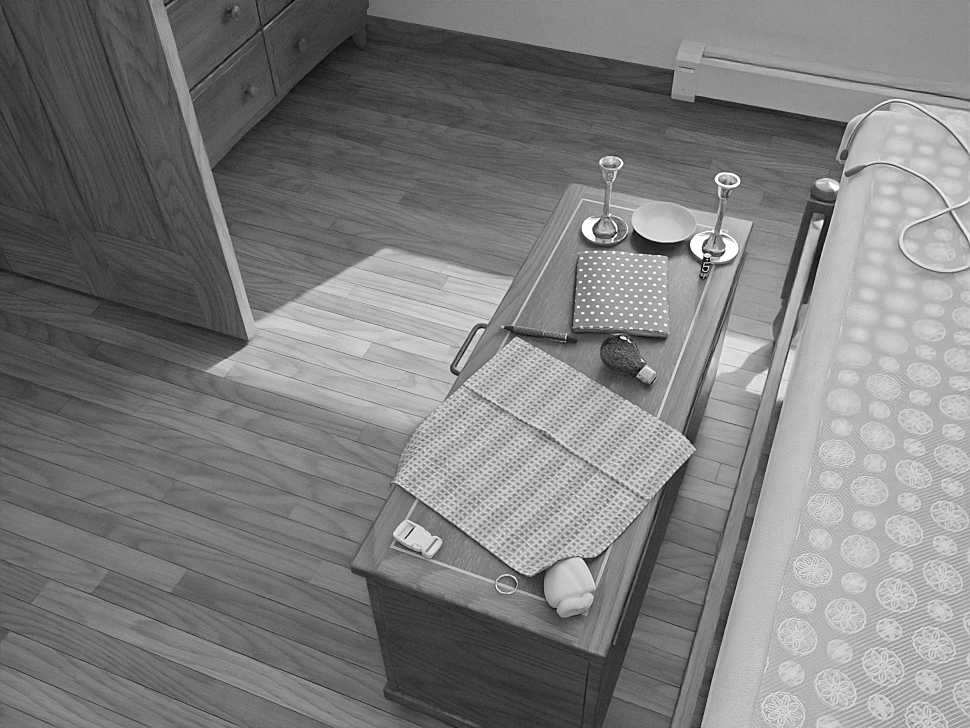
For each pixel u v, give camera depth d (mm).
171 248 2126
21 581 1840
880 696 982
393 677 1543
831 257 1494
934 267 1437
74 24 1758
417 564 1291
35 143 2044
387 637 1443
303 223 2580
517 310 1630
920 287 1407
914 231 1490
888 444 1211
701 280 1672
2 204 2260
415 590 1269
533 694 1381
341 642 1736
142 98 1822
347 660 1712
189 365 2224
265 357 2236
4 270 2470
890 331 1346
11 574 1851
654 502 1352
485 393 1491
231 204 2645
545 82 3051
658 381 1510
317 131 2886
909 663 1008
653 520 1382
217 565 1853
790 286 2066
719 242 1701
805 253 1830
